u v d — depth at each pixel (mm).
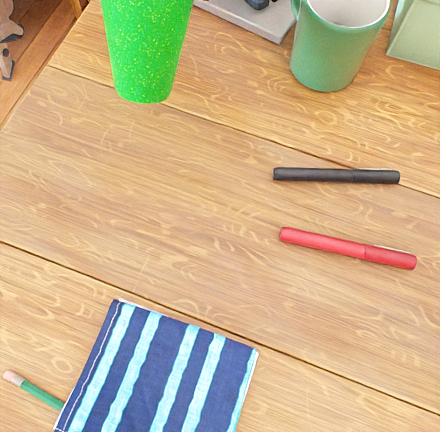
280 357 371
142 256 402
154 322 369
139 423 338
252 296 391
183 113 464
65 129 453
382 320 385
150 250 405
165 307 386
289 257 406
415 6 437
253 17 501
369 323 384
